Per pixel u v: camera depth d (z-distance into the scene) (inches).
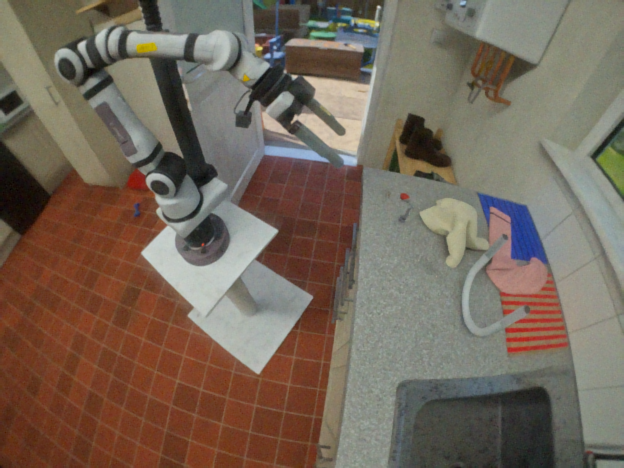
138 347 42.88
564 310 16.52
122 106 12.38
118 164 66.26
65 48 7.37
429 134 44.37
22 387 28.85
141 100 60.01
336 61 119.37
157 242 27.29
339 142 88.18
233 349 45.41
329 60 119.42
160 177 16.70
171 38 9.05
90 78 9.62
